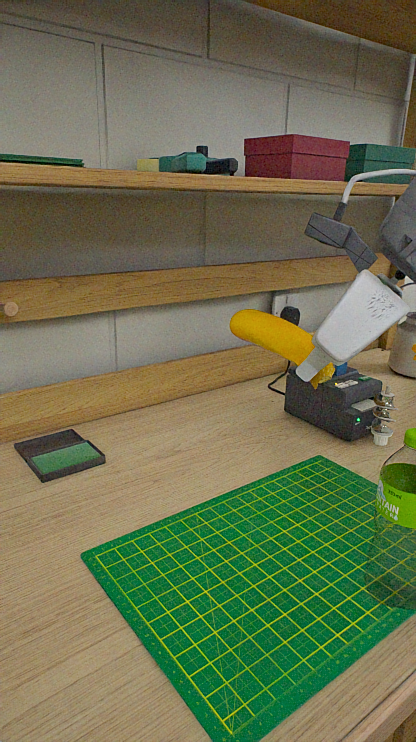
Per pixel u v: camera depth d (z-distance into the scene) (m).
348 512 0.723
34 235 0.877
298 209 1.238
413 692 0.471
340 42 1.170
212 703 0.449
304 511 0.723
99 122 0.894
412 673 0.490
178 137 0.990
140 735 0.425
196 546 0.646
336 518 0.709
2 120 0.800
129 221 0.977
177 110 0.973
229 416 1.038
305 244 1.287
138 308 1.043
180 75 0.957
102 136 0.904
